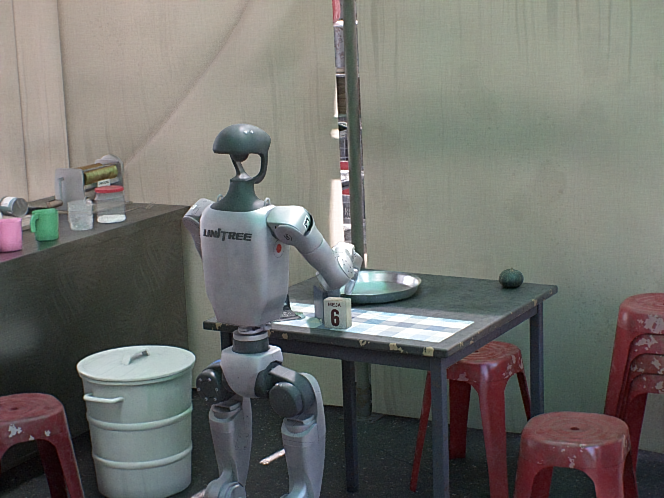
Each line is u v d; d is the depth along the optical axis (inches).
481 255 190.86
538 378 160.73
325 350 144.46
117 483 177.11
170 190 215.38
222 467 140.86
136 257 200.86
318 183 202.63
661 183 176.40
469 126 188.53
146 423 174.58
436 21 187.71
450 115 189.51
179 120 211.18
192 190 212.61
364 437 197.87
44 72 221.75
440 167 191.56
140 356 180.98
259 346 132.92
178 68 211.38
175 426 177.06
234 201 129.78
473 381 170.67
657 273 178.99
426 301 154.75
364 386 205.52
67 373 188.60
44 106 223.18
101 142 220.82
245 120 206.03
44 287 183.32
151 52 212.37
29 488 183.24
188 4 207.41
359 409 206.24
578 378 187.71
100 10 215.89
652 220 177.97
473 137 188.50
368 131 196.32
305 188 204.13
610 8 175.02
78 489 159.51
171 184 214.98
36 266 181.66
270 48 201.23
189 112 209.84
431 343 137.61
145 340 204.04
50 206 203.92
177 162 213.22
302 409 131.85
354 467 176.65
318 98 199.64
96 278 192.95
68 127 222.50
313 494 134.82
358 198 199.95
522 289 158.55
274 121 204.27
